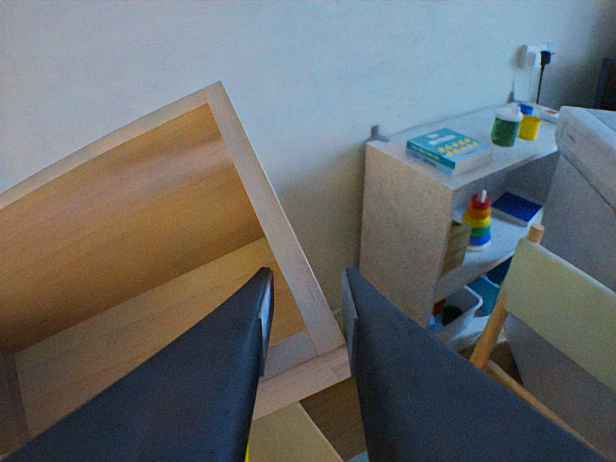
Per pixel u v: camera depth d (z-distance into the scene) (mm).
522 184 1516
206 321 109
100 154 174
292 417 461
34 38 595
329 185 1120
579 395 880
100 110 718
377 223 1158
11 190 175
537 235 578
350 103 1025
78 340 296
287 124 957
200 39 755
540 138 1106
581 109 936
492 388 78
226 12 755
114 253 244
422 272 1057
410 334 102
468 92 1250
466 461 59
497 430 65
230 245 299
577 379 898
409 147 993
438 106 1205
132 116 758
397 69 1052
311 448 429
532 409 70
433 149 946
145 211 223
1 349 283
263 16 798
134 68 716
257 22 798
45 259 218
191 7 715
